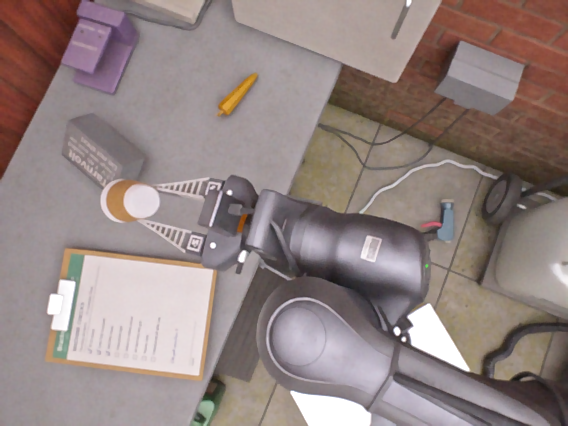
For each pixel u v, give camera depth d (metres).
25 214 0.929
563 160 1.433
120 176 0.850
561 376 1.533
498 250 1.559
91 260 0.887
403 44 0.823
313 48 0.966
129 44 0.962
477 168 1.697
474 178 1.704
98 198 0.935
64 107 0.964
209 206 0.471
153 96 0.968
